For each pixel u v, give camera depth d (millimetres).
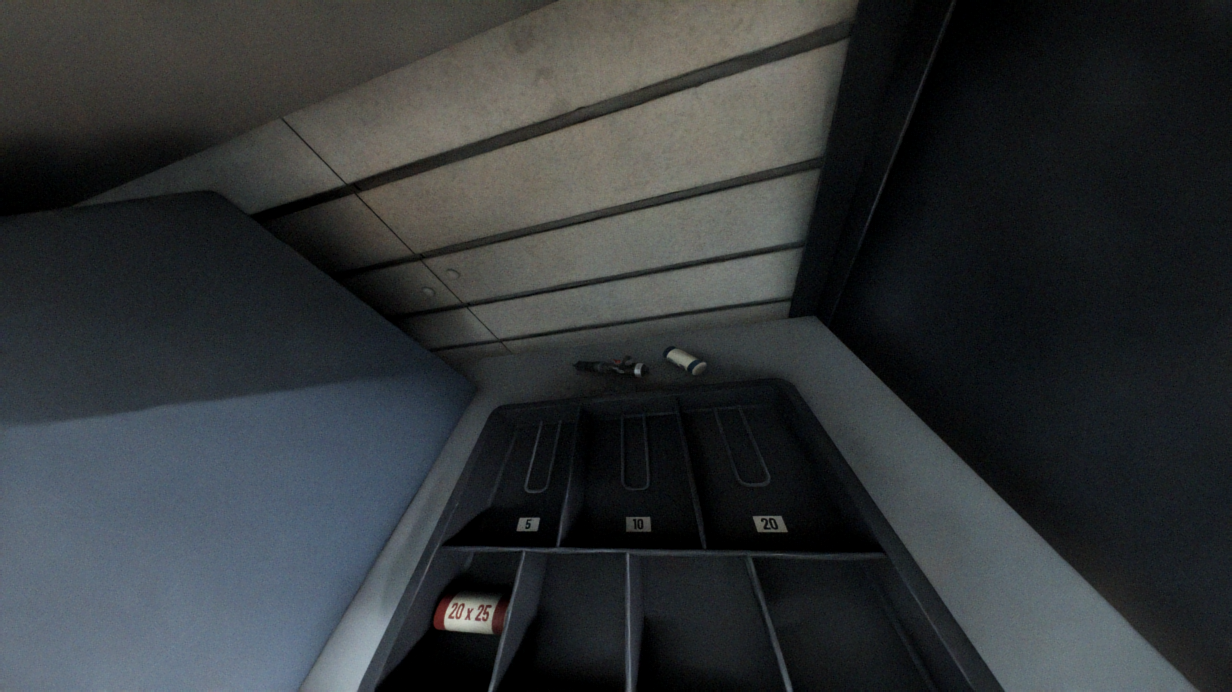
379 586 243
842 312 371
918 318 258
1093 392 158
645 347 424
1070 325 161
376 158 281
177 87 159
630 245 345
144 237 178
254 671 182
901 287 269
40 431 138
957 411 241
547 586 212
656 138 259
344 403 261
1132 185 130
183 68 145
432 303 436
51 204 286
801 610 172
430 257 371
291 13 129
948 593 167
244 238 221
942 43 191
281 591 200
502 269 380
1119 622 146
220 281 204
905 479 216
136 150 221
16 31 101
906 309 269
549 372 430
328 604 222
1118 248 138
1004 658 145
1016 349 189
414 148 273
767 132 252
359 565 246
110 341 160
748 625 173
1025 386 189
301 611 207
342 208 323
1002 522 185
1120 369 146
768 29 204
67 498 140
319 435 239
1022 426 196
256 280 223
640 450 285
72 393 147
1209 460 126
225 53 143
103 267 163
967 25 176
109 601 144
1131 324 139
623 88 233
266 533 199
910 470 220
